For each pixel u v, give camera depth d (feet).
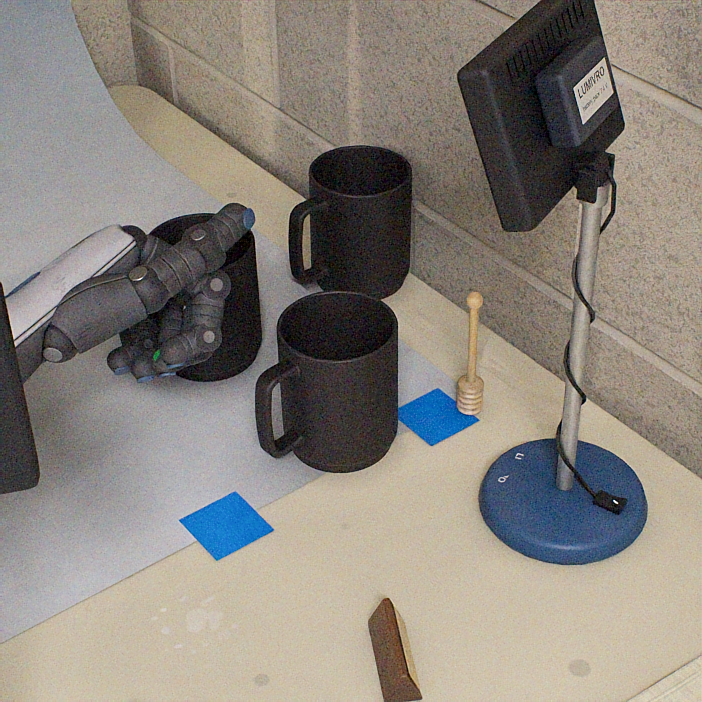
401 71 3.727
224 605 2.991
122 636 2.928
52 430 3.454
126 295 2.922
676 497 3.230
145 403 3.531
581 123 2.539
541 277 3.576
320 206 3.672
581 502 3.132
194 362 3.180
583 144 2.685
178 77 4.831
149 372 3.173
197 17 4.548
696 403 3.274
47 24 4.608
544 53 2.554
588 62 2.559
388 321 3.250
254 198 4.320
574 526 3.081
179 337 3.073
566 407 3.018
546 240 3.499
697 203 3.014
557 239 3.461
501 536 3.112
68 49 4.644
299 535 3.154
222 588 3.031
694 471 3.377
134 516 3.207
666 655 2.861
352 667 2.851
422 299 3.876
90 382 3.603
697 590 3.001
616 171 3.185
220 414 3.491
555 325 3.607
